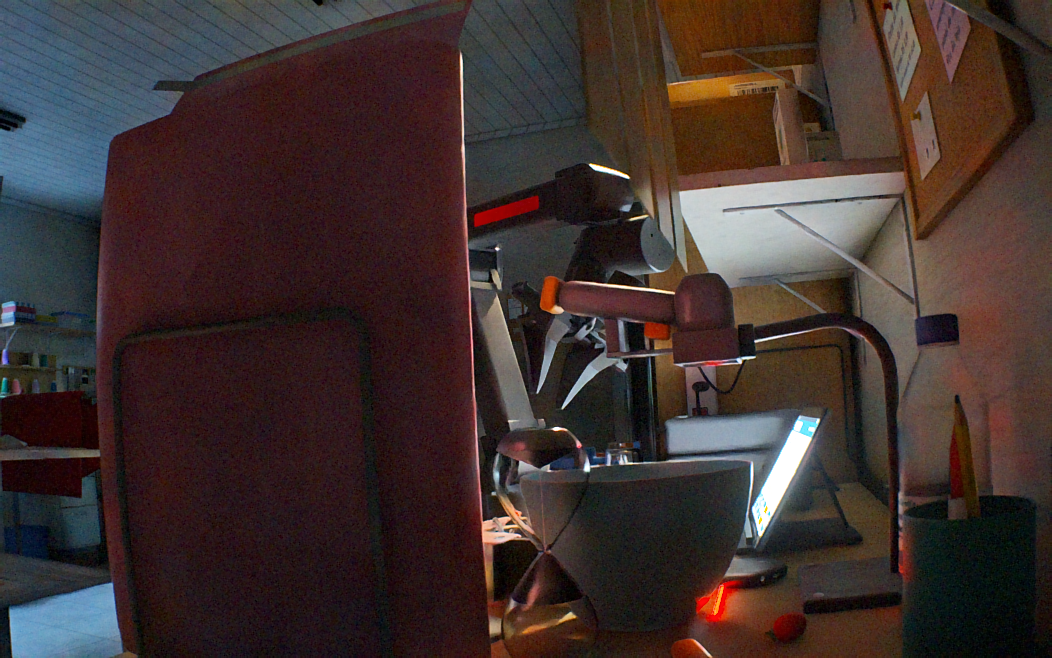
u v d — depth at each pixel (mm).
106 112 3462
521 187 4398
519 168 4413
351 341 381
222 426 402
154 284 427
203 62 3141
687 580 522
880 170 711
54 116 3373
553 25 3181
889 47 680
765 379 1426
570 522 527
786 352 1419
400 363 372
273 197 406
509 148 4443
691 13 1222
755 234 980
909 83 627
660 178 325
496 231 981
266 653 383
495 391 969
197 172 425
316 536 378
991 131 413
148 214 435
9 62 2747
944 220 616
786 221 912
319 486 380
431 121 385
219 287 412
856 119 1036
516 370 1003
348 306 384
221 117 424
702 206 831
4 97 3052
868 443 1269
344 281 387
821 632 482
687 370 1440
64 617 3103
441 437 368
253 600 388
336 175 393
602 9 228
